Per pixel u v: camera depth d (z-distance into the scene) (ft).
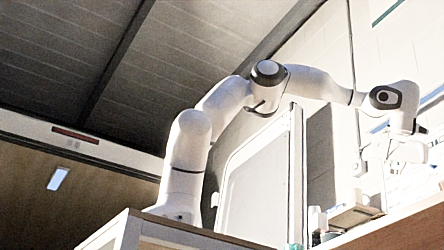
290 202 7.608
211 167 13.245
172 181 4.010
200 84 13.323
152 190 11.287
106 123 15.063
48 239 14.256
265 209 8.190
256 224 8.276
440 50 6.940
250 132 11.762
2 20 11.286
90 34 11.665
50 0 10.749
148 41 11.862
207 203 12.625
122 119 14.854
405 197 6.498
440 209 3.975
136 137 15.763
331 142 8.567
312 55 10.305
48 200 11.823
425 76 7.028
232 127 12.890
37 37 11.768
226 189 9.737
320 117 9.174
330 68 9.467
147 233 3.114
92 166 10.277
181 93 13.685
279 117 8.900
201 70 12.804
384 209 6.748
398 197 6.612
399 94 4.980
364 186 7.386
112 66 12.102
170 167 4.068
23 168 10.378
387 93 4.973
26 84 13.394
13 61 12.543
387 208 6.725
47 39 11.826
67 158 9.780
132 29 10.978
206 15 11.105
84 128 15.355
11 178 10.797
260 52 11.620
